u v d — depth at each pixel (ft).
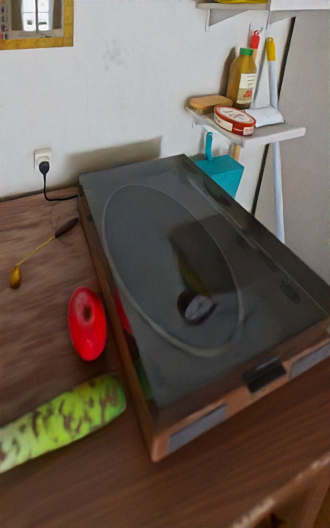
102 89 2.140
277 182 2.432
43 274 1.482
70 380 1.065
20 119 1.982
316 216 2.434
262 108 2.098
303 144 2.525
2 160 2.013
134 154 2.399
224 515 0.784
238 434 0.930
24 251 1.620
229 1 1.868
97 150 2.263
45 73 1.959
